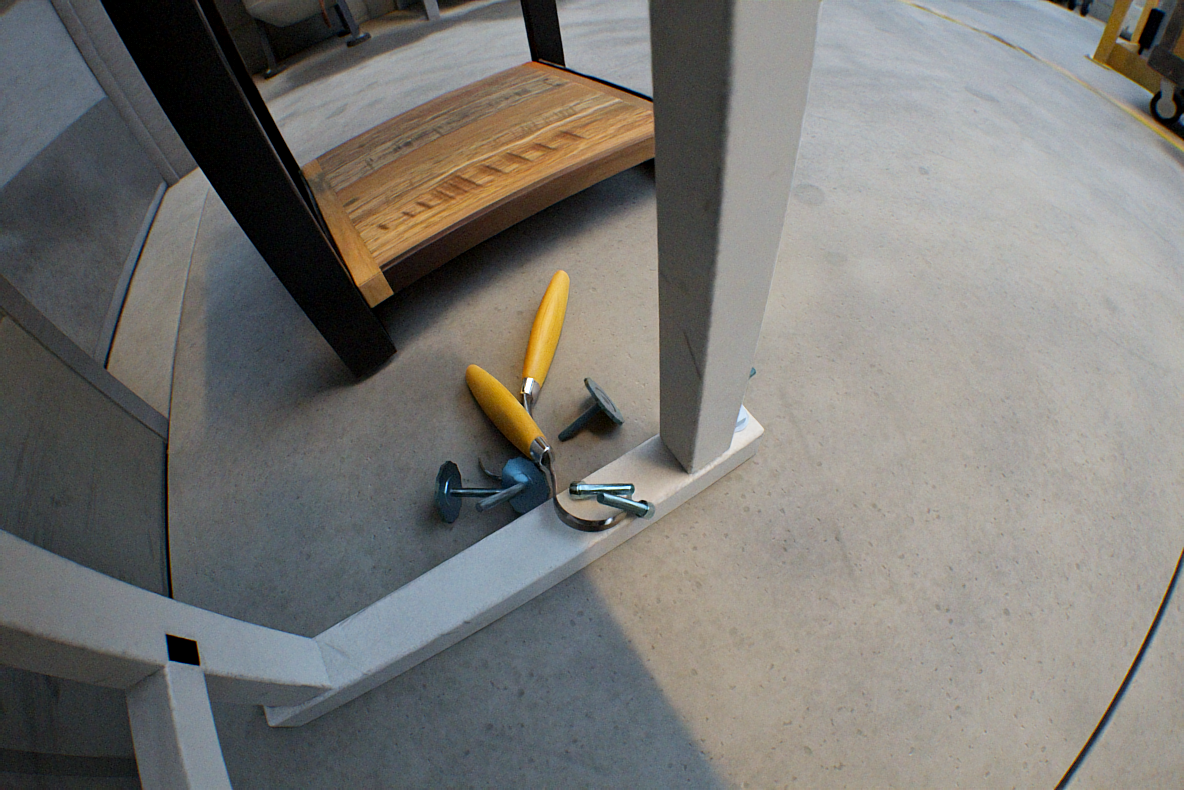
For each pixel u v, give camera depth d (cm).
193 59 13.7
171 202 67.0
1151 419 26.7
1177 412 26.6
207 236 54.2
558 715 22.2
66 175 38.1
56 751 11.0
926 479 27.0
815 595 24.3
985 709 19.4
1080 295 34.5
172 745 9.7
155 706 10.3
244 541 28.4
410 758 21.0
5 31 21.7
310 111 77.2
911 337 33.0
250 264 47.3
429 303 38.9
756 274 14.6
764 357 33.0
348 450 31.8
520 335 35.9
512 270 40.0
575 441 30.7
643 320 35.6
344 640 21.9
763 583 25.0
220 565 27.5
